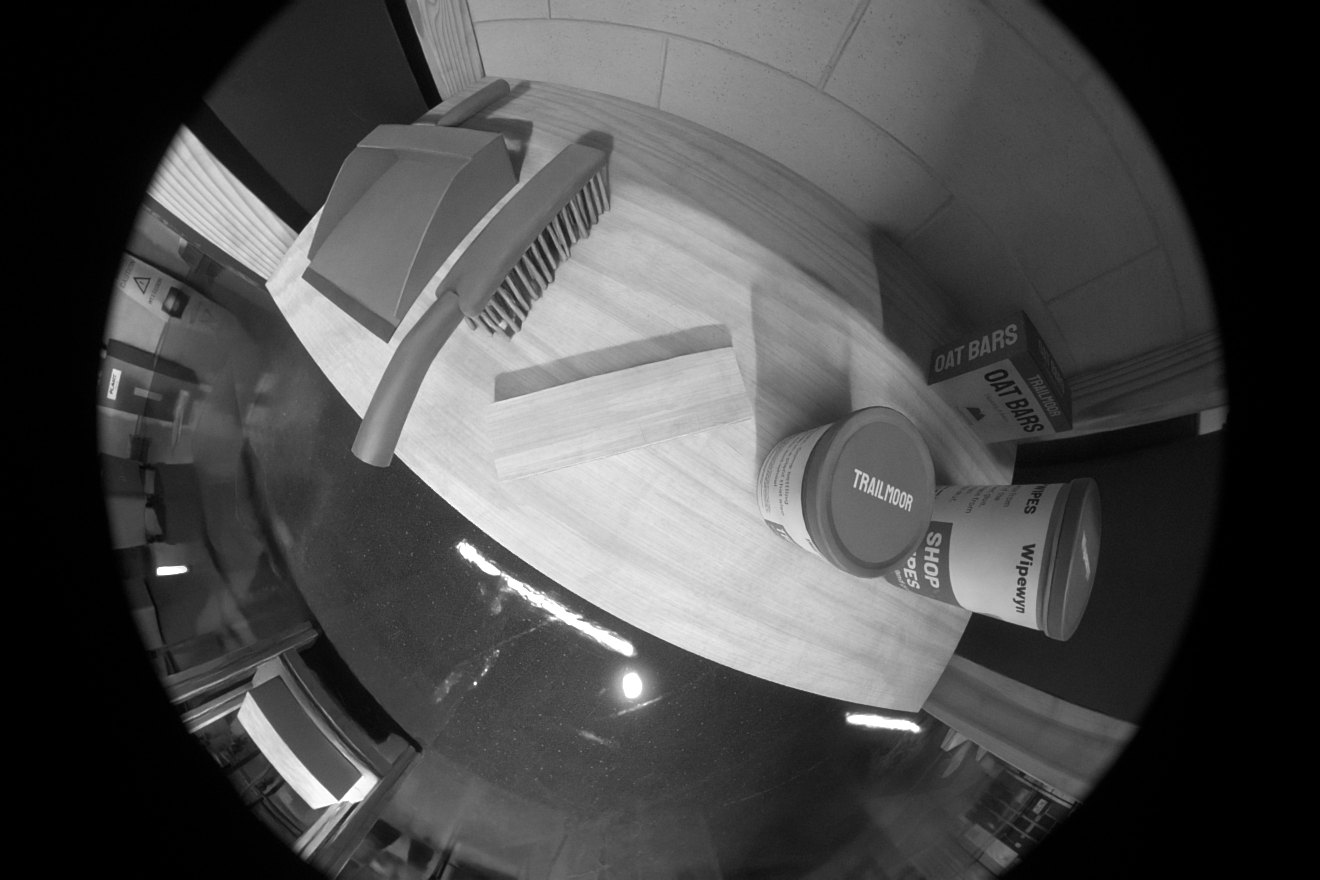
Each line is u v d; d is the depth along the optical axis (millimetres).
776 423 260
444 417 229
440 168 264
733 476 249
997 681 160
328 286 227
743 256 284
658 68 258
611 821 373
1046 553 89
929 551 185
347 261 232
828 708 482
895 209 285
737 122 298
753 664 224
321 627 371
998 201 175
